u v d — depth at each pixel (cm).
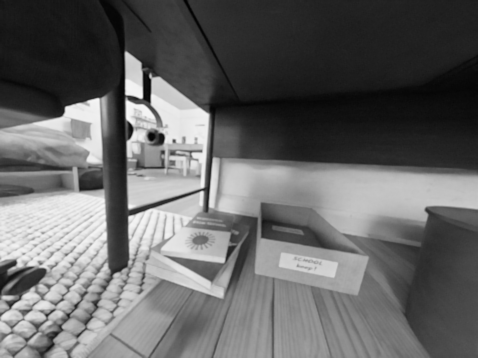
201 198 77.3
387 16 17.1
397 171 50.0
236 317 22.2
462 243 16.6
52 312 21.8
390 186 51.1
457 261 16.9
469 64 23.4
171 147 214.6
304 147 50.1
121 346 18.0
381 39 20.1
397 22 17.7
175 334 19.6
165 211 66.0
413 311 22.0
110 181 25.5
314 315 23.3
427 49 21.2
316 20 18.1
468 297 15.8
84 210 62.0
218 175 72.2
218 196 73.1
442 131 38.6
